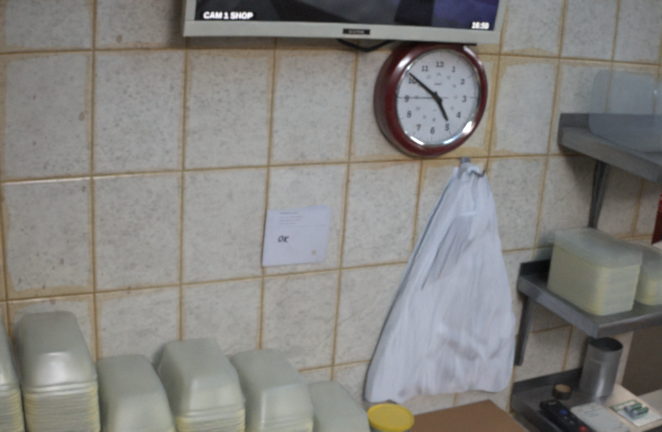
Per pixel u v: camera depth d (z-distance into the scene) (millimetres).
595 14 1657
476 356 1759
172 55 1326
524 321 1815
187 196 1413
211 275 1477
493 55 1583
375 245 1601
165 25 1305
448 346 1703
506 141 1656
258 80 1402
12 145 1259
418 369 1701
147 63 1313
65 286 1368
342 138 1501
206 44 1344
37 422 1205
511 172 1685
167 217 1409
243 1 1248
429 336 1664
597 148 1595
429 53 1469
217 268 1477
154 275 1431
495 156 1658
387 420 1530
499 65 1595
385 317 1663
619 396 1877
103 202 1353
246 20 1265
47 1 1213
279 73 1413
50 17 1223
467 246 1602
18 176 1278
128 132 1335
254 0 1255
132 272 1412
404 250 1633
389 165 1560
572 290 1641
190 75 1349
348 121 1496
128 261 1403
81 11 1241
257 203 1471
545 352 1891
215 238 1458
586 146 1624
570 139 1667
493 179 1671
